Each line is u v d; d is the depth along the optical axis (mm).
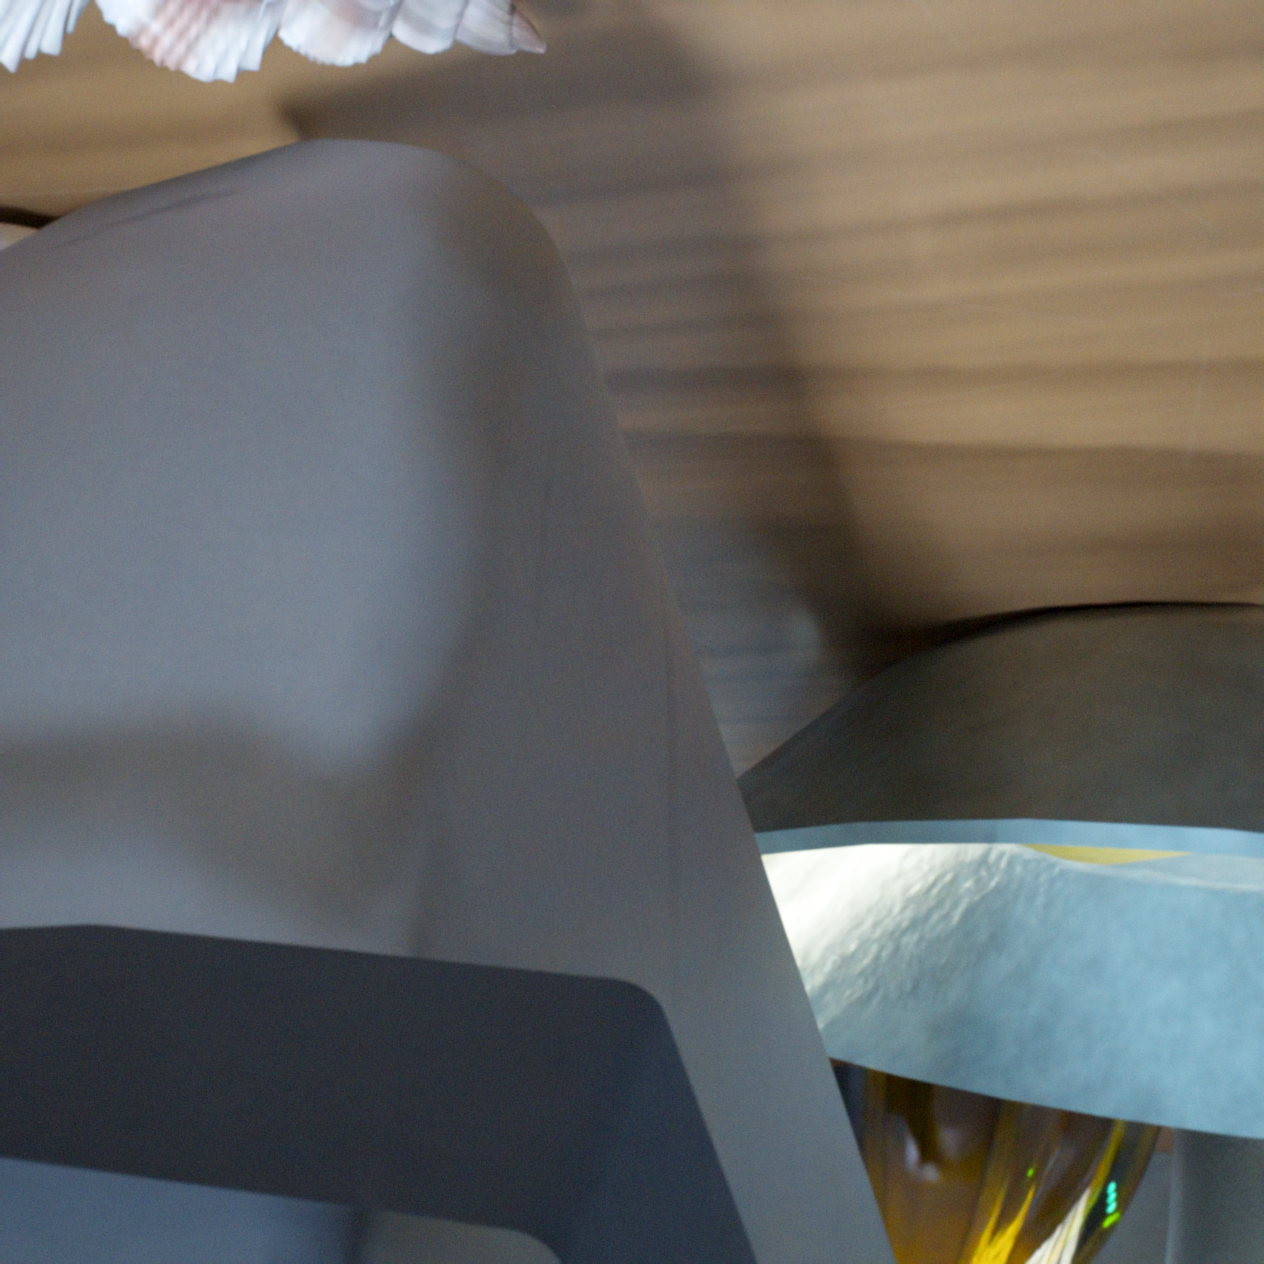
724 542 199
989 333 156
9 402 60
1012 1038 267
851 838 174
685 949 58
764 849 181
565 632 53
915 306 154
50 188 158
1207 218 138
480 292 59
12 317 70
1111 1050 267
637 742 59
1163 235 141
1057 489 178
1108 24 122
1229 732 172
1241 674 180
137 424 55
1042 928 260
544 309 62
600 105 137
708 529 197
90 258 79
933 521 187
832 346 161
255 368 56
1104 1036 266
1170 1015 264
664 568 76
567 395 61
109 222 93
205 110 145
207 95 143
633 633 62
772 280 153
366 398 51
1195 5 119
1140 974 262
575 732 51
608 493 64
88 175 155
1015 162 135
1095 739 174
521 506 51
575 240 153
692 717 70
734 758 260
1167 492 175
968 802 170
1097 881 257
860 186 141
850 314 156
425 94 139
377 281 60
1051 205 139
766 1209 61
